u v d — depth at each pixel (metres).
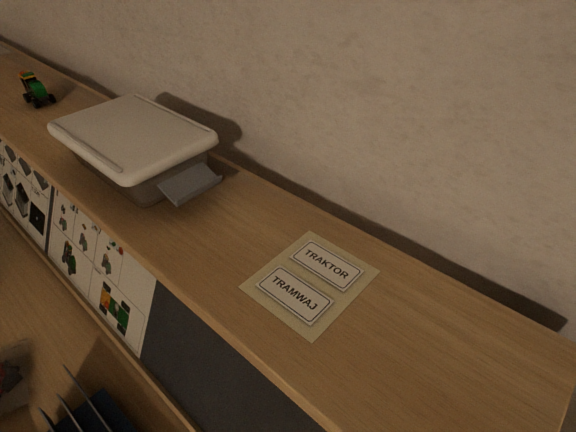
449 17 0.256
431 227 0.355
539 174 0.268
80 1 0.594
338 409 0.241
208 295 0.311
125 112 0.448
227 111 0.479
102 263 0.784
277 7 0.347
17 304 0.849
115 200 0.409
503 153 0.277
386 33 0.291
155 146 0.387
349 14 0.304
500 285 0.336
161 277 0.332
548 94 0.240
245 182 0.431
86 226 0.812
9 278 0.908
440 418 0.236
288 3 0.337
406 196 0.357
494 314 0.293
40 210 0.947
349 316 0.294
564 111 0.239
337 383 0.254
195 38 0.449
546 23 0.223
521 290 0.325
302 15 0.334
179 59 0.493
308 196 0.456
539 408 0.240
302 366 0.263
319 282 0.319
